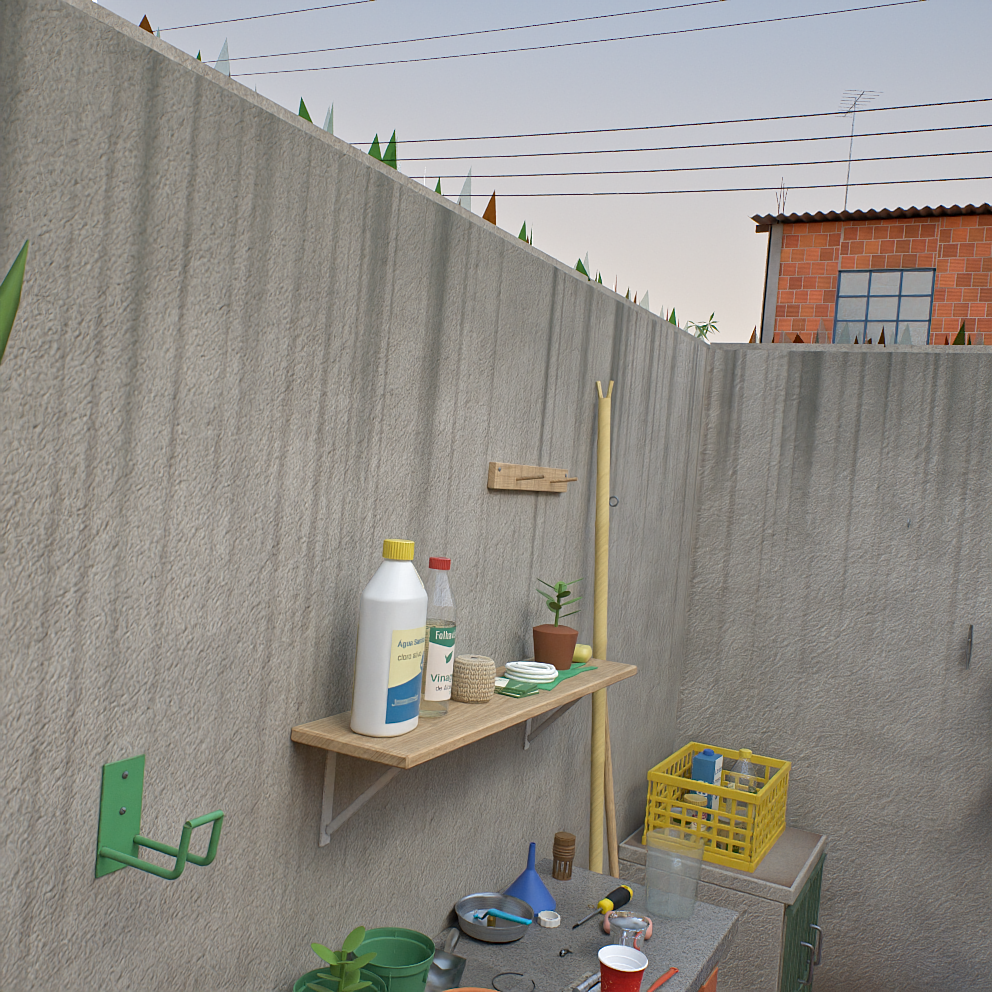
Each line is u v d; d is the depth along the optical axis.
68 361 1.033
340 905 1.558
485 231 1.780
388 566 1.414
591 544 2.354
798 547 2.928
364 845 1.604
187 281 1.168
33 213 0.983
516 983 1.687
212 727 1.270
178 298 1.158
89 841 1.111
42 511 1.021
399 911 1.719
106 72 1.044
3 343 0.886
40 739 1.042
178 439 1.177
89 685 1.093
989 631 2.688
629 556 2.594
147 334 1.122
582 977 1.721
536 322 1.993
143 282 1.111
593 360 2.269
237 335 1.249
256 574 1.319
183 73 1.136
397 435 1.586
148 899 1.197
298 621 1.405
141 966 1.197
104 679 1.110
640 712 2.783
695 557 3.074
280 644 1.375
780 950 2.456
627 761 2.721
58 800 1.069
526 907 1.903
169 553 1.179
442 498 1.727
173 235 1.143
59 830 1.074
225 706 1.288
